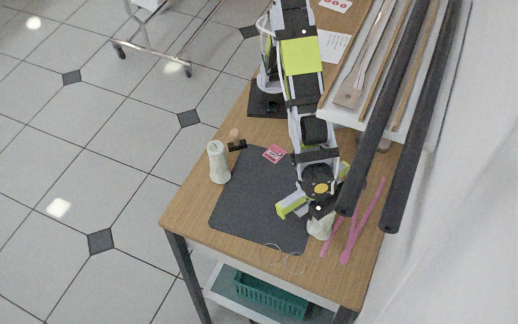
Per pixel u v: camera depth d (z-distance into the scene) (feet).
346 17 4.904
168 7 9.783
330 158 2.676
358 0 5.085
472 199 0.957
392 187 1.811
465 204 0.979
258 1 9.866
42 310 5.856
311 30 2.700
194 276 4.365
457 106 1.807
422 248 1.216
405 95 2.151
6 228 6.617
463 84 1.852
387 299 1.565
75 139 7.629
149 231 6.528
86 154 7.424
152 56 8.864
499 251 0.692
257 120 4.043
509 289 0.589
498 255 0.690
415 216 1.915
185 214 3.475
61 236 6.519
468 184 0.927
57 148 7.519
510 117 0.763
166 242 6.413
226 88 8.271
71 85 8.430
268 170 3.692
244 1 9.881
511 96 0.957
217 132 3.971
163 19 9.575
